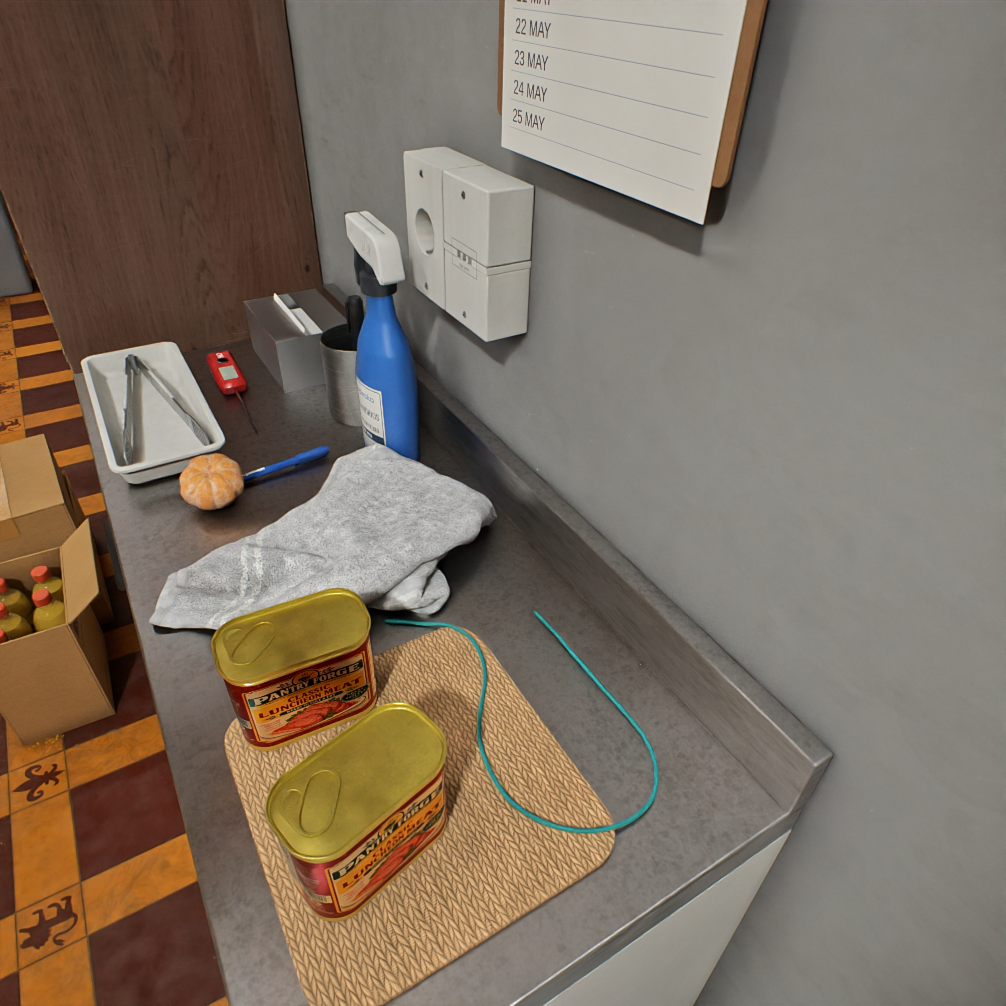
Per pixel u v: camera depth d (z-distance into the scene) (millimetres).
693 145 363
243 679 438
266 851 438
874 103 304
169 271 966
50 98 804
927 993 436
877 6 291
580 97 426
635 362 496
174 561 648
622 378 514
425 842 431
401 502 679
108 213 893
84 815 1326
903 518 352
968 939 396
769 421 407
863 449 360
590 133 428
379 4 661
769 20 334
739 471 440
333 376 803
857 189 322
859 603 391
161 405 859
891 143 303
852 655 406
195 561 649
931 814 392
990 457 307
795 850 506
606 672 560
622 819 464
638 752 504
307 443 808
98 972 1125
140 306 971
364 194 835
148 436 804
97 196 877
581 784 478
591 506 605
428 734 414
